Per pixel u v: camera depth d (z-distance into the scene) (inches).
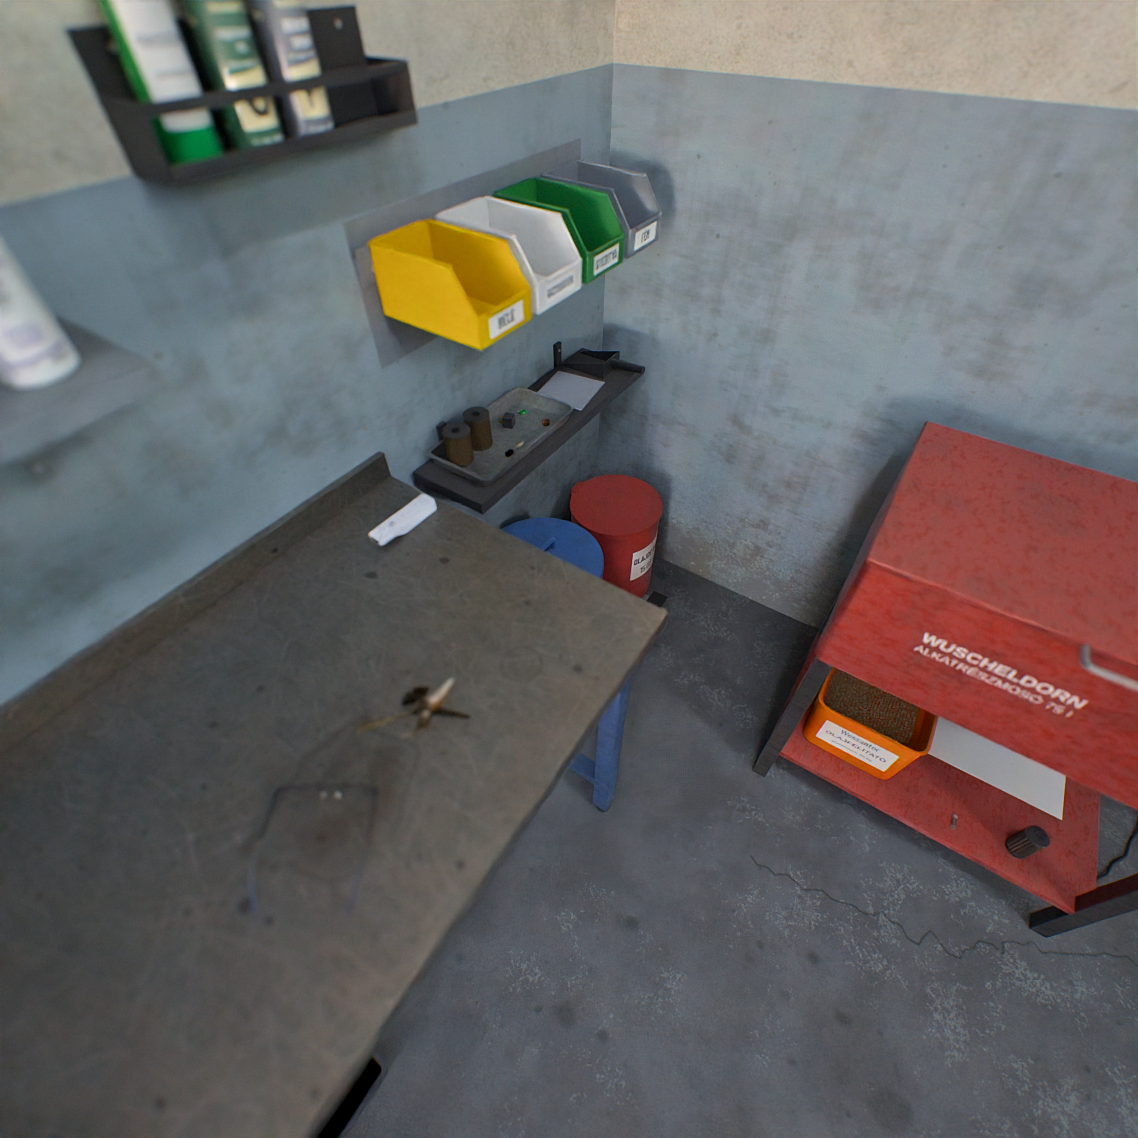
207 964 25.77
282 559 42.71
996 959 55.34
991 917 57.73
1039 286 45.56
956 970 54.76
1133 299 43.03
